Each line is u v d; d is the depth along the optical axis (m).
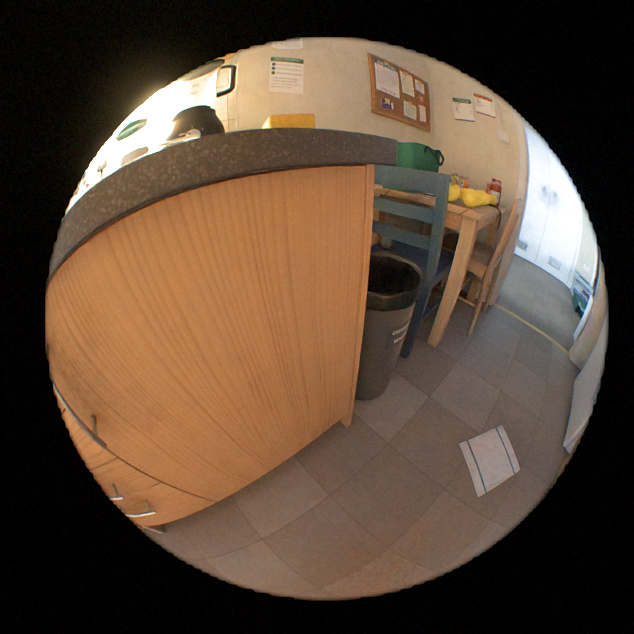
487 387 0.914
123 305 0.162
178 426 0.275
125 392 0.193
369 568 0.382
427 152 0.794
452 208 0.728
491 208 0.818
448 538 0.420
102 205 0.086
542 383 0.856
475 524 0.429
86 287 0.123
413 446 0.750
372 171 0.290
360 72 0.583
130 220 0.134
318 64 0.474
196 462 0.339
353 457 0.738
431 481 0.629
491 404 0.838
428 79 0.770
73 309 0.115
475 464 0.640
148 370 0.210
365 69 0.577
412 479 0.648
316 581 0.338
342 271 0.359
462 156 1.071
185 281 0.202
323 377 0.489
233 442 0.387
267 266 0.263
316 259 0.310
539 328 1.202
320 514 0.572
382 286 0.826
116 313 0.159
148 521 0.290
